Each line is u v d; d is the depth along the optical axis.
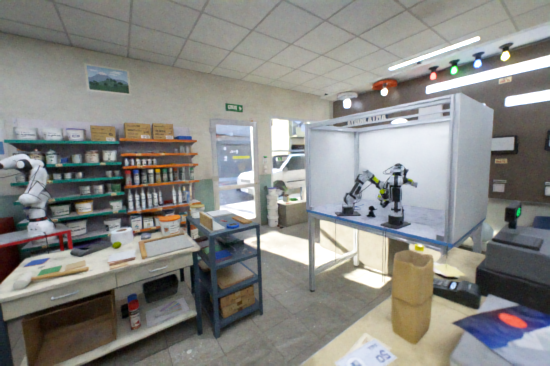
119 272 1.453
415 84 2.452
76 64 2.851
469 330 0.505
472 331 0.502
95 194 2.749
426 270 0.585
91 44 2.791
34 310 1.231
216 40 2.789
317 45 2.992
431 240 1.379
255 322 1.923
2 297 1.151
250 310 1.939
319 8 2.247
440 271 0.916
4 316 1.167
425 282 0.590
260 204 4.645
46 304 1.258
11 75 2.536
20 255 2.666
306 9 2.256
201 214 1.912
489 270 0.768
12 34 2.520
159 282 2.096
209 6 2.168
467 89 2.095
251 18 2.373
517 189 1.883
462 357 0.440
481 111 1.504
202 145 3.860
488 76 1.951
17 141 2.342
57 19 2.290
